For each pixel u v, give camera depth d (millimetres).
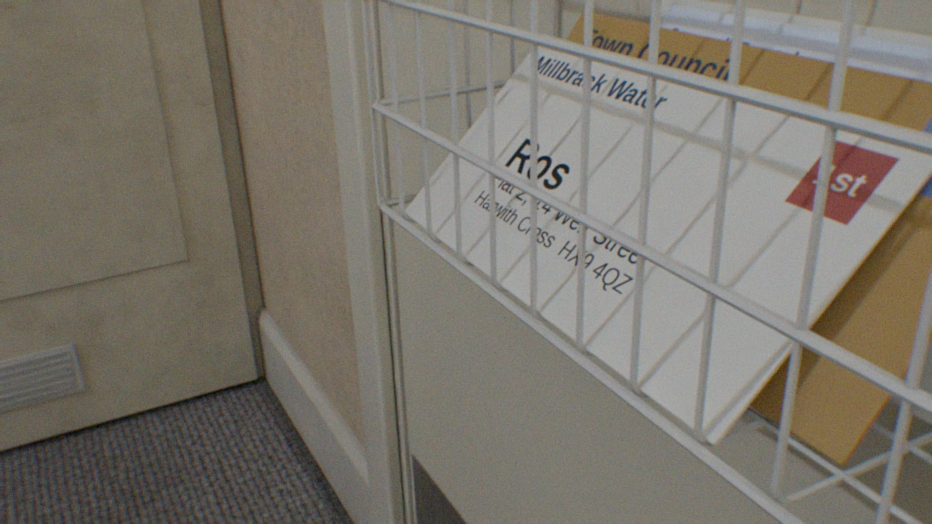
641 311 265
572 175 357
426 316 729
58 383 1186
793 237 269
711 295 232
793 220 273
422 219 414
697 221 299
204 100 1144
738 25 202
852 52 293
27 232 1098
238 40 1083
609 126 357
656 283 296
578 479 554
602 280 314
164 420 1263
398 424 852
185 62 1115
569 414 546
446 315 689
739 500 415
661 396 271
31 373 1167
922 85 267
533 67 286
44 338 1161
